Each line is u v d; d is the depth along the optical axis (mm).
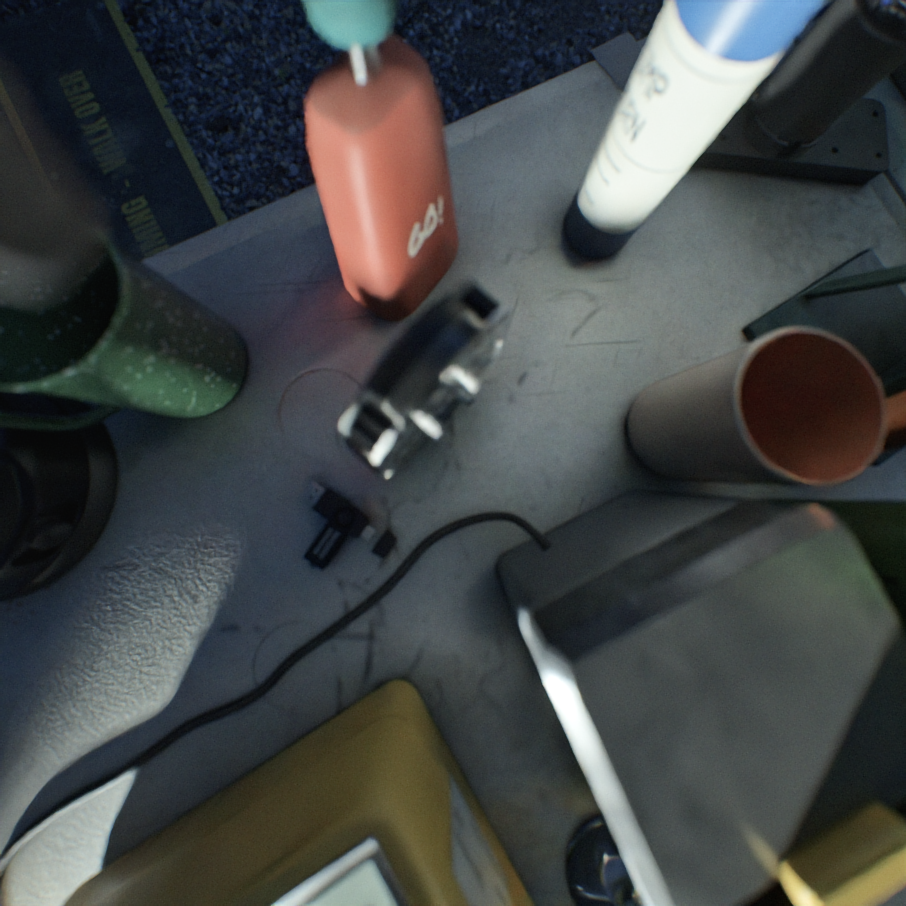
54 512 165
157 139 987
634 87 135
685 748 89
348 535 181
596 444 203
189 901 114
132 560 183
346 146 110
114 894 140
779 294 219
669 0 115
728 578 95
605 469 201
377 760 129
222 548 186
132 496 186
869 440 128
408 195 136
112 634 179
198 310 160
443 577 190
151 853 152
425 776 140
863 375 130
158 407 161
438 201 156
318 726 179
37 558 164
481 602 190
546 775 182
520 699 185
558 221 217
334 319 203
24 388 113
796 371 151
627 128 143
